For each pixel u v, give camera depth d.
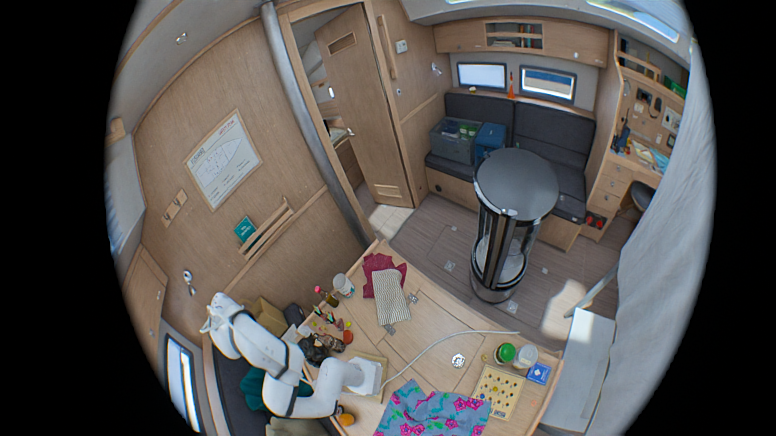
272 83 0.760
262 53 0.666
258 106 0.729
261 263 0.860
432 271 1.516
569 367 0.471
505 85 1.663
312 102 0.969
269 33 0.599
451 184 1.882
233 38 0.507
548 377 0.316
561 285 1.016
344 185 1.284
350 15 1.106
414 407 0.394
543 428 0.249
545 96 1.402
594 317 0.580
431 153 1.996
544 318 0.912
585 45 0.766
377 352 0.581
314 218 1.148
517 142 1.645
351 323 0.690
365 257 0.926
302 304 1.144
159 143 0.257
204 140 0.502
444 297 0.705
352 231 1.442
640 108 0.599
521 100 1.484
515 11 0.929
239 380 0.356
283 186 0.938
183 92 0.347
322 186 1.157
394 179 1.935
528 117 1.444
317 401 0.249
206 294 0.506
